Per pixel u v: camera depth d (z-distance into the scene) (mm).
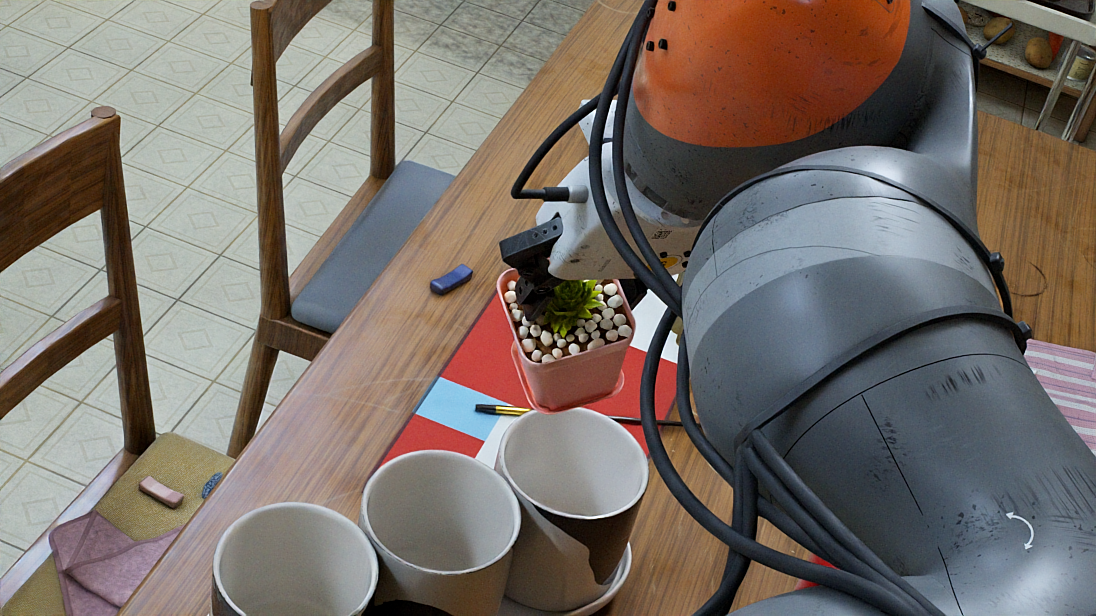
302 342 1964
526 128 1836
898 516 582
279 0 1754
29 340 2450
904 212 627
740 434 601
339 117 3152
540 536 1168
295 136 1928
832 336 595
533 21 3652
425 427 1390
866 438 583
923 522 572
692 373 654
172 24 3313
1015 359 598
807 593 535
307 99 1986
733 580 572
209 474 1680
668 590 1298
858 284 601
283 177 2945
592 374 1054
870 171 640
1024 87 3921
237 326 2580
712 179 822
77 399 2369
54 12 3257
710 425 635
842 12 720
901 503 579
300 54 3319
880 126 772
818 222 624
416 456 1167
